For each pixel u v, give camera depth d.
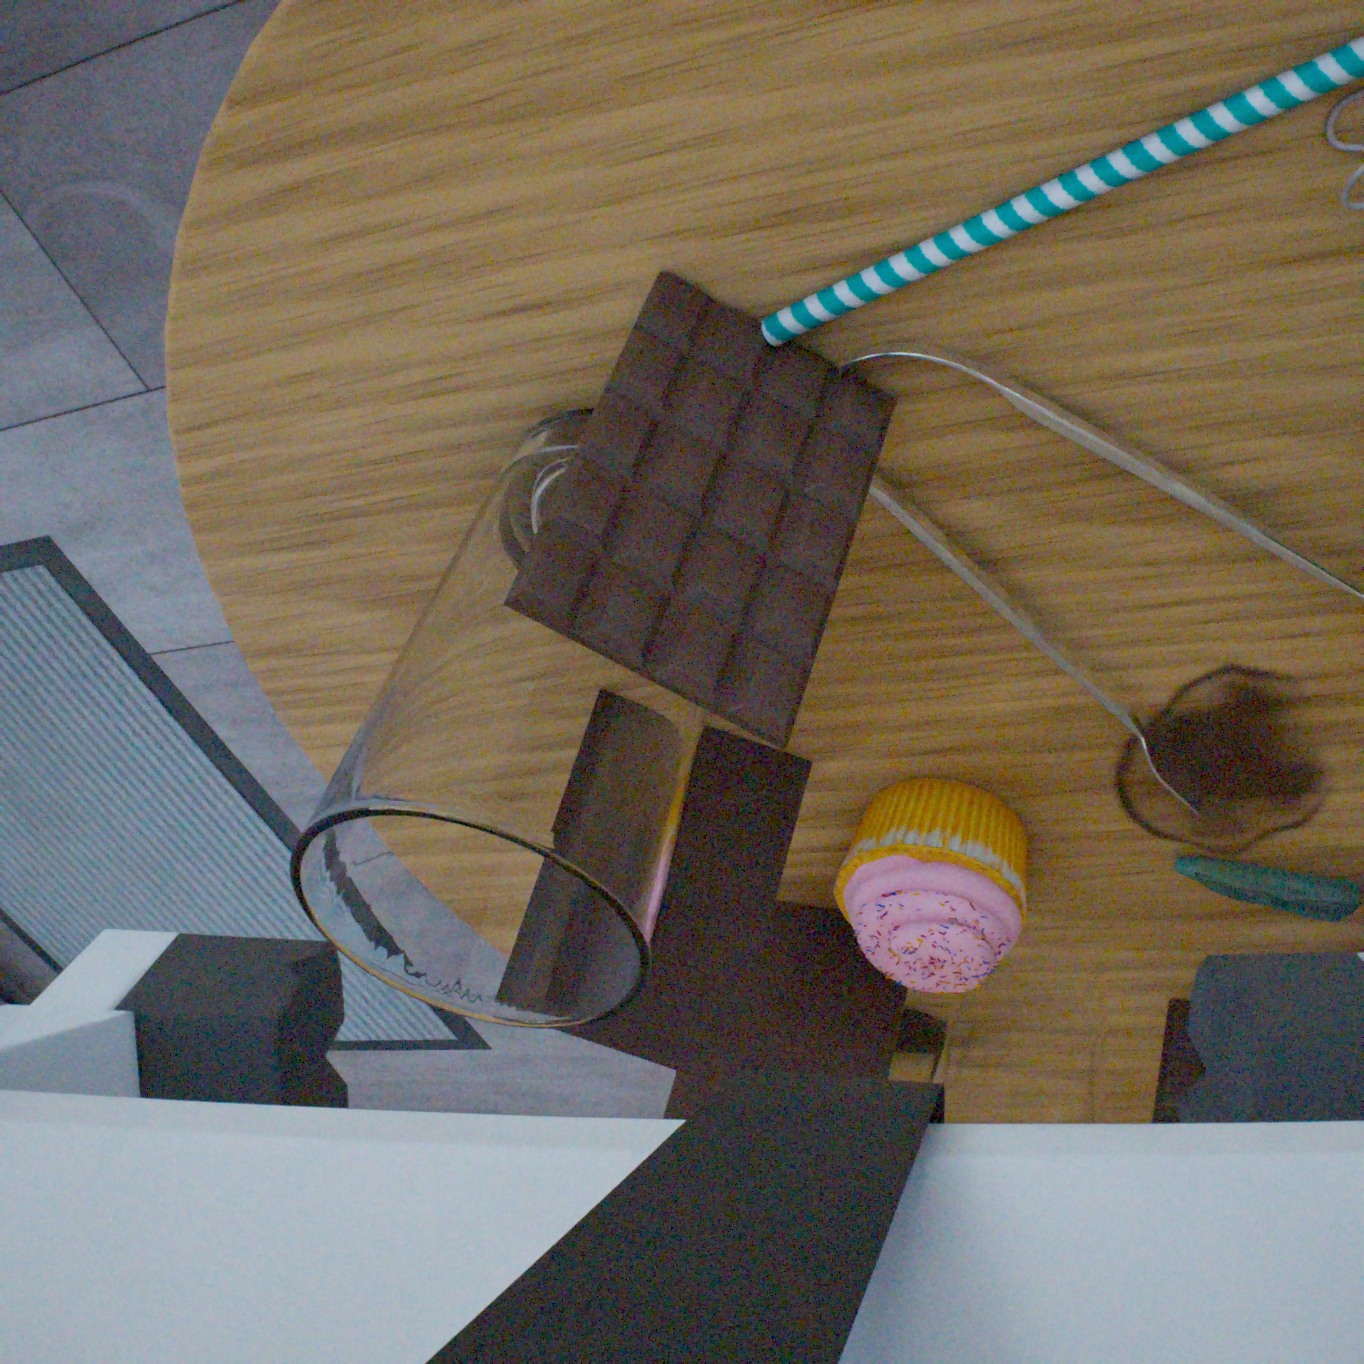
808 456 0.508
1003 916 0.635
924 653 0.610
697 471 0.486
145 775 2.206
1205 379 0.504
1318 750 0.598
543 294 0.538
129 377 1.726
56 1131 0.071
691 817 0.640
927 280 0.503
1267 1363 0.056
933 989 0.649
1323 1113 0.109
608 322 0.540
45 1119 0.072
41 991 2.722
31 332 1.712
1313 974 0.117
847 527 0.497
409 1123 0.074
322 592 0.659
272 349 0.579
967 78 0.455
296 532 0.639
